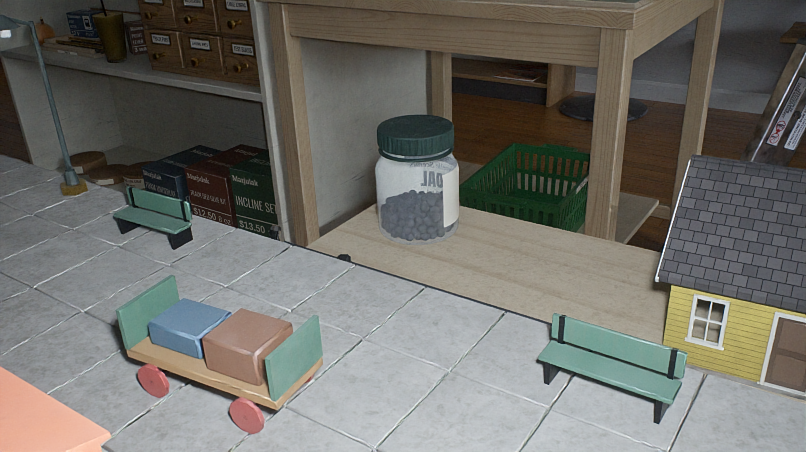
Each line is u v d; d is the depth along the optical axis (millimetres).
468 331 298
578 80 3722
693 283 388
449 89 2393
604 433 241
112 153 2835
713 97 3377
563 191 2172
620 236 1896
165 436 250
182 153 2414
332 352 289
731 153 2868
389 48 2188
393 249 565
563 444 237
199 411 260
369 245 573
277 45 1730
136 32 2257
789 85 1270
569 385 264
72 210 428
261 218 2064
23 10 2482
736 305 388
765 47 3182
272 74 1800
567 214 1796
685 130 1971
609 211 1402
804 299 364
